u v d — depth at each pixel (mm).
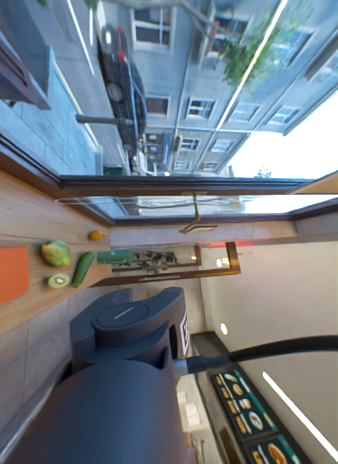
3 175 307
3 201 302
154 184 450
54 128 1788
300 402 1669
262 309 2159
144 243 1054
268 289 2011
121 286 4109
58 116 1894
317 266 1379
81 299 2090
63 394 57
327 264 1297
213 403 2799
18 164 290
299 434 1716
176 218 985
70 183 413
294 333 1673
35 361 1255
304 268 1501
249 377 2632
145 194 485
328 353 1347
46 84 1546
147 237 1064
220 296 3574
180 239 1094
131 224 1007
